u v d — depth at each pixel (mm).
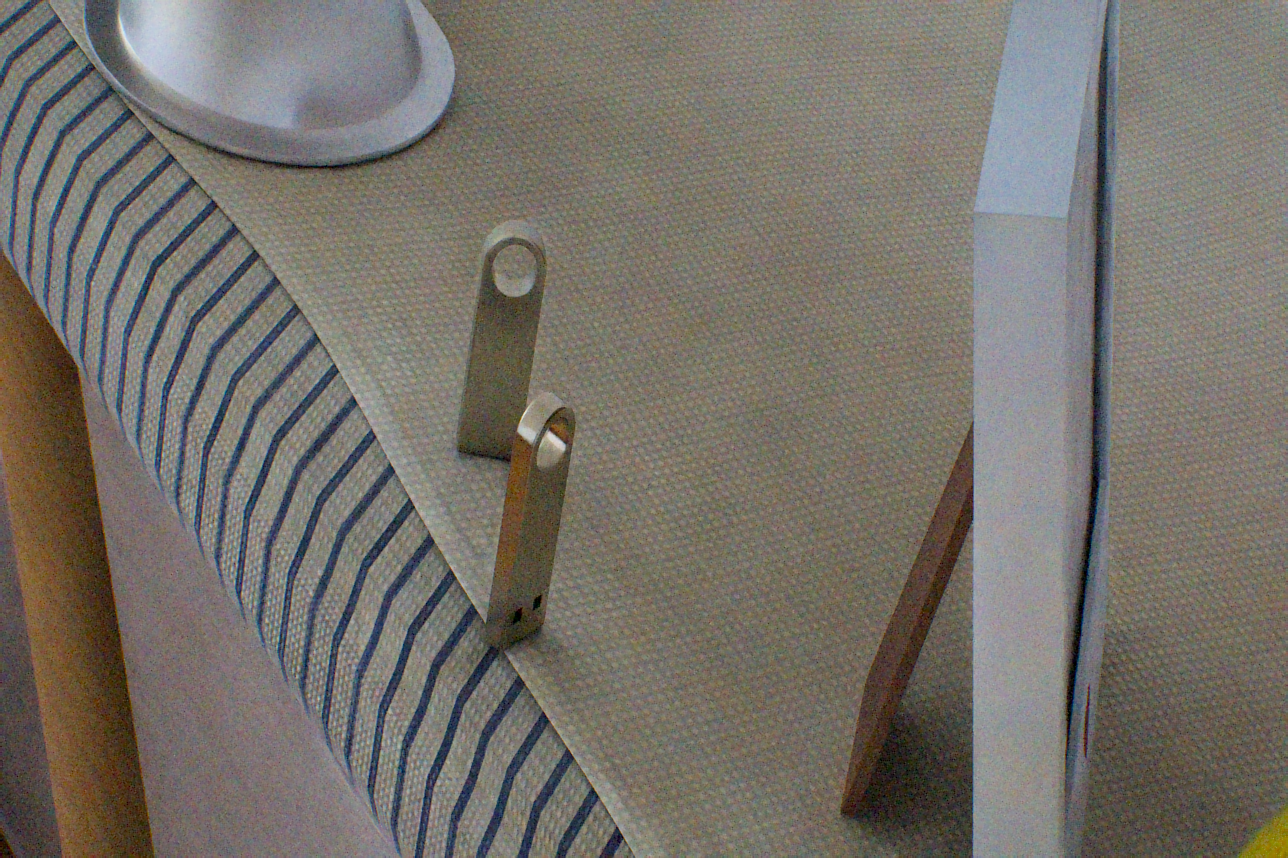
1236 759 583
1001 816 492
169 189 638
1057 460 466
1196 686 596
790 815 543
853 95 728
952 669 583
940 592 527
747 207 683
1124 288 694
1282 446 663
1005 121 472
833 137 712
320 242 635
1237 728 589
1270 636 613
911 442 633
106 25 672
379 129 666
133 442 621
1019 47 490
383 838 1452
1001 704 484
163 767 1629
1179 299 696
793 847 537
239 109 654
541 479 544
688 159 691
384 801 556
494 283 580
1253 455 658
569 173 676
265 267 626
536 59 707
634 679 559
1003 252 454
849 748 560
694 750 549
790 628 580
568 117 692
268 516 579
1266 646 610
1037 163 462
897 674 534
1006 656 481
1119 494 636
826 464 620
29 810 1776
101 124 649
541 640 561
